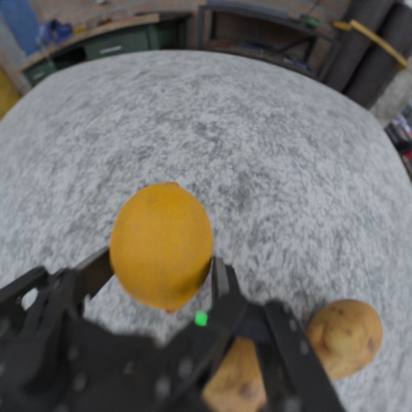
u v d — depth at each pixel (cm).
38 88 37.7
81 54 73.9
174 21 58.1
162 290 7.5
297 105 27.2
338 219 16.5
